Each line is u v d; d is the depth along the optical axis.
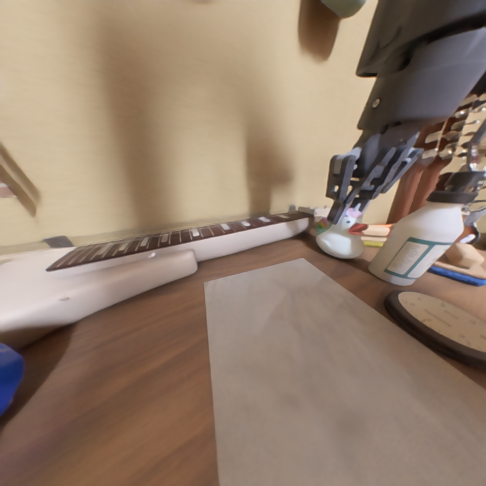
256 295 0.155
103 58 0.173
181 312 0.138
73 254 0.150
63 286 0.124
